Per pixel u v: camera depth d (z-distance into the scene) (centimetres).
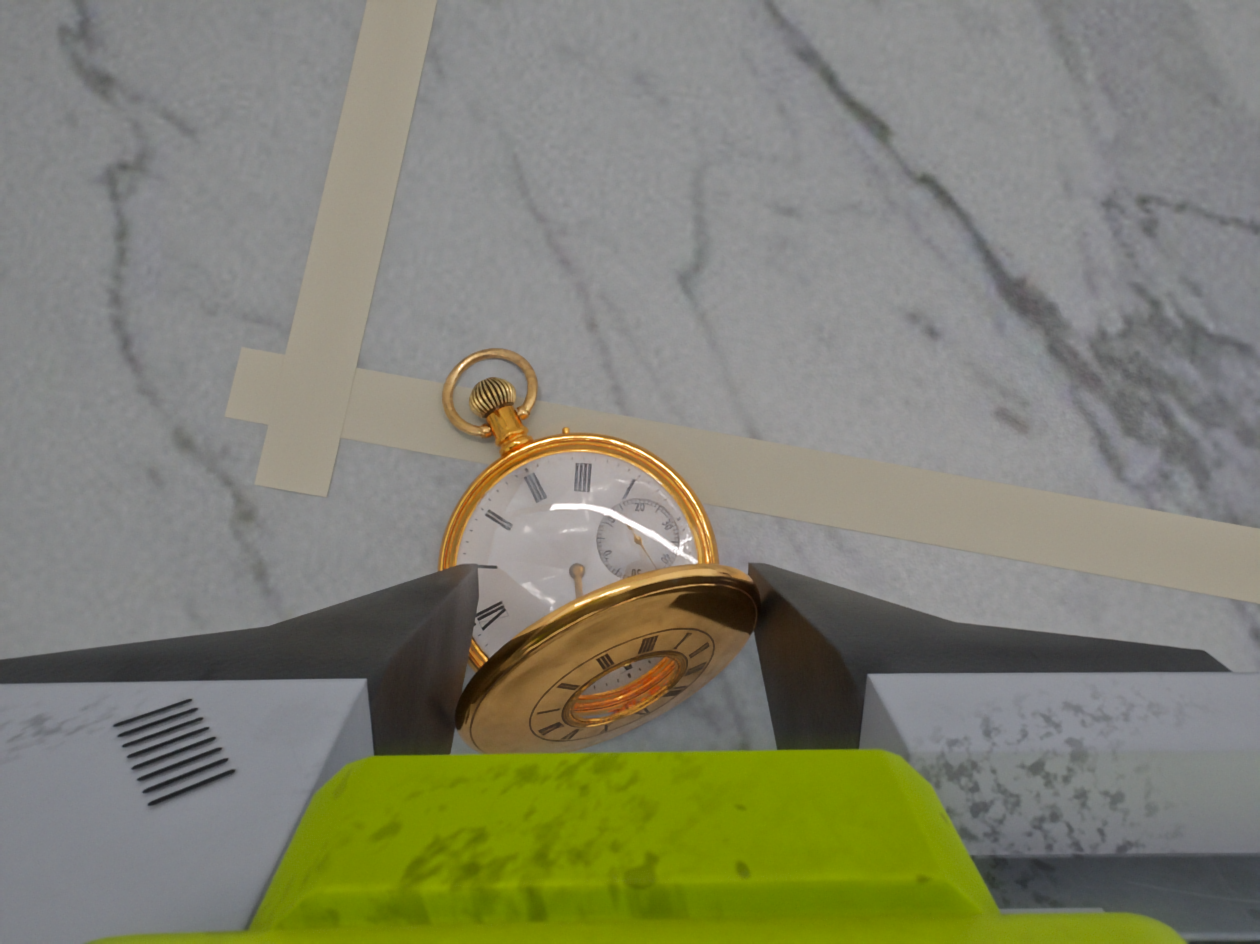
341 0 16.6
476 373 15.7
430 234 16.0
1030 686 7.4
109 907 5.1
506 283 15.9
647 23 16.6
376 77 16.4
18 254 15.9
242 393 15.6
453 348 15.7
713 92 16.4
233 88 16.3
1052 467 15.5
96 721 6.8
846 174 16.2
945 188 16.2
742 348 15.8
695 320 15.8
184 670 7.9
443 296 15.9
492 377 15.0
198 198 16.1
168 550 15.2
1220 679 7.6
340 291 15.8
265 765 6.3
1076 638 9.0
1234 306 15.9
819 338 15.8
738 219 16.1
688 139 16.3
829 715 8.8
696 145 16.3
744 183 16.2
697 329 15.8
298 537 15.3
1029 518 15.4
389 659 8.2
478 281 15.9
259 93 16.3
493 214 16.1
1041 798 6.7
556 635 10.3
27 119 16.2
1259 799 6.8
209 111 16.3
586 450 14.5
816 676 9.3
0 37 16.4
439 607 10.5
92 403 15.6
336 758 6.6
